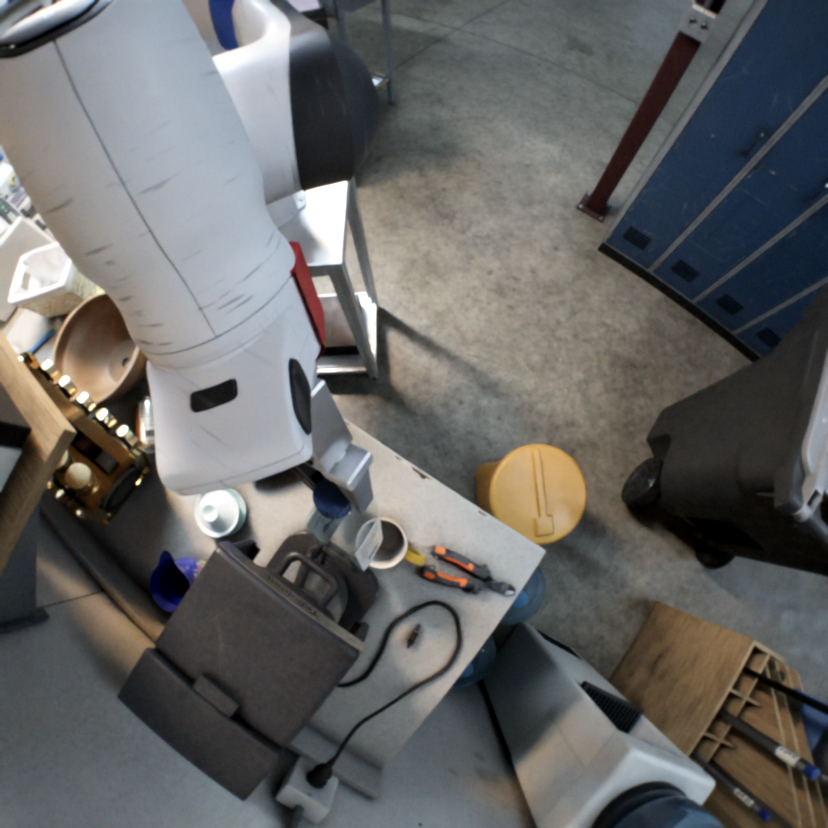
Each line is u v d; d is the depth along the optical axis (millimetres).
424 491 747
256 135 157
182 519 729
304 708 352
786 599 1477
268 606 380
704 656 1053
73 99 66
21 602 387
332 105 160
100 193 86
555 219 1978
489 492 1266
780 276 1269
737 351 1803
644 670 1276
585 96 2287
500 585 693
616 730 644
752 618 1465
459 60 2371
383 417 1718
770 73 712
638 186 1533
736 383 1142
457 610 693
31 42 54
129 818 265
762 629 1447
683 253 1561
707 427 1178
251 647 368
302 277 173
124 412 783
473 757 839
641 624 1489
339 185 895
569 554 1575
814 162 825
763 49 670
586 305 1851
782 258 1199
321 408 222
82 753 301
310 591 535
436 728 910
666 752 605
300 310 170
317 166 187
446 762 763
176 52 79
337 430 244
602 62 2434
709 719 851
